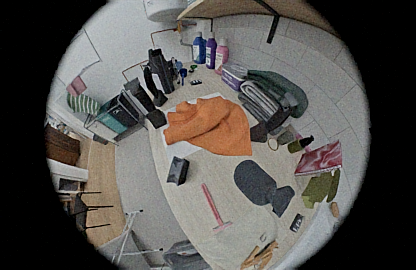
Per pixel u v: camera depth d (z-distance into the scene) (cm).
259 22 15.2
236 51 35.7
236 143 22.4
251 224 12.2
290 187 15.2
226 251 8.4
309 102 17.7
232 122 26.9
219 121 23.7
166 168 19.8
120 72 59.9
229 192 17.2
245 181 18.3
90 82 37.7
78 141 92.1
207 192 16.8
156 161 20.6
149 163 99.8
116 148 105.7
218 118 23.1
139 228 49.4
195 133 22.8
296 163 19.7
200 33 37.5
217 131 25.3
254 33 20.8
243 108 31.4
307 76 14.4
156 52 19.0
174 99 33.5
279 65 21.8
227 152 21.7
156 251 34.3
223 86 39.2
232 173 19.6
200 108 25.4
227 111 25.4
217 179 18.9
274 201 14.3
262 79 19.4
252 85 23.7
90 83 38.4
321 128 15.6
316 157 13.1
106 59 37.0
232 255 7.5
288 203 13.4
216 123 23.5
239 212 14.4
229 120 27.0
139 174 90.1
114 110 68.9
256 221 12.5
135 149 108.5
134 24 28.7
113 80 60.1
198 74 46.6
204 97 34.0
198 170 20.0
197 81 39.2
